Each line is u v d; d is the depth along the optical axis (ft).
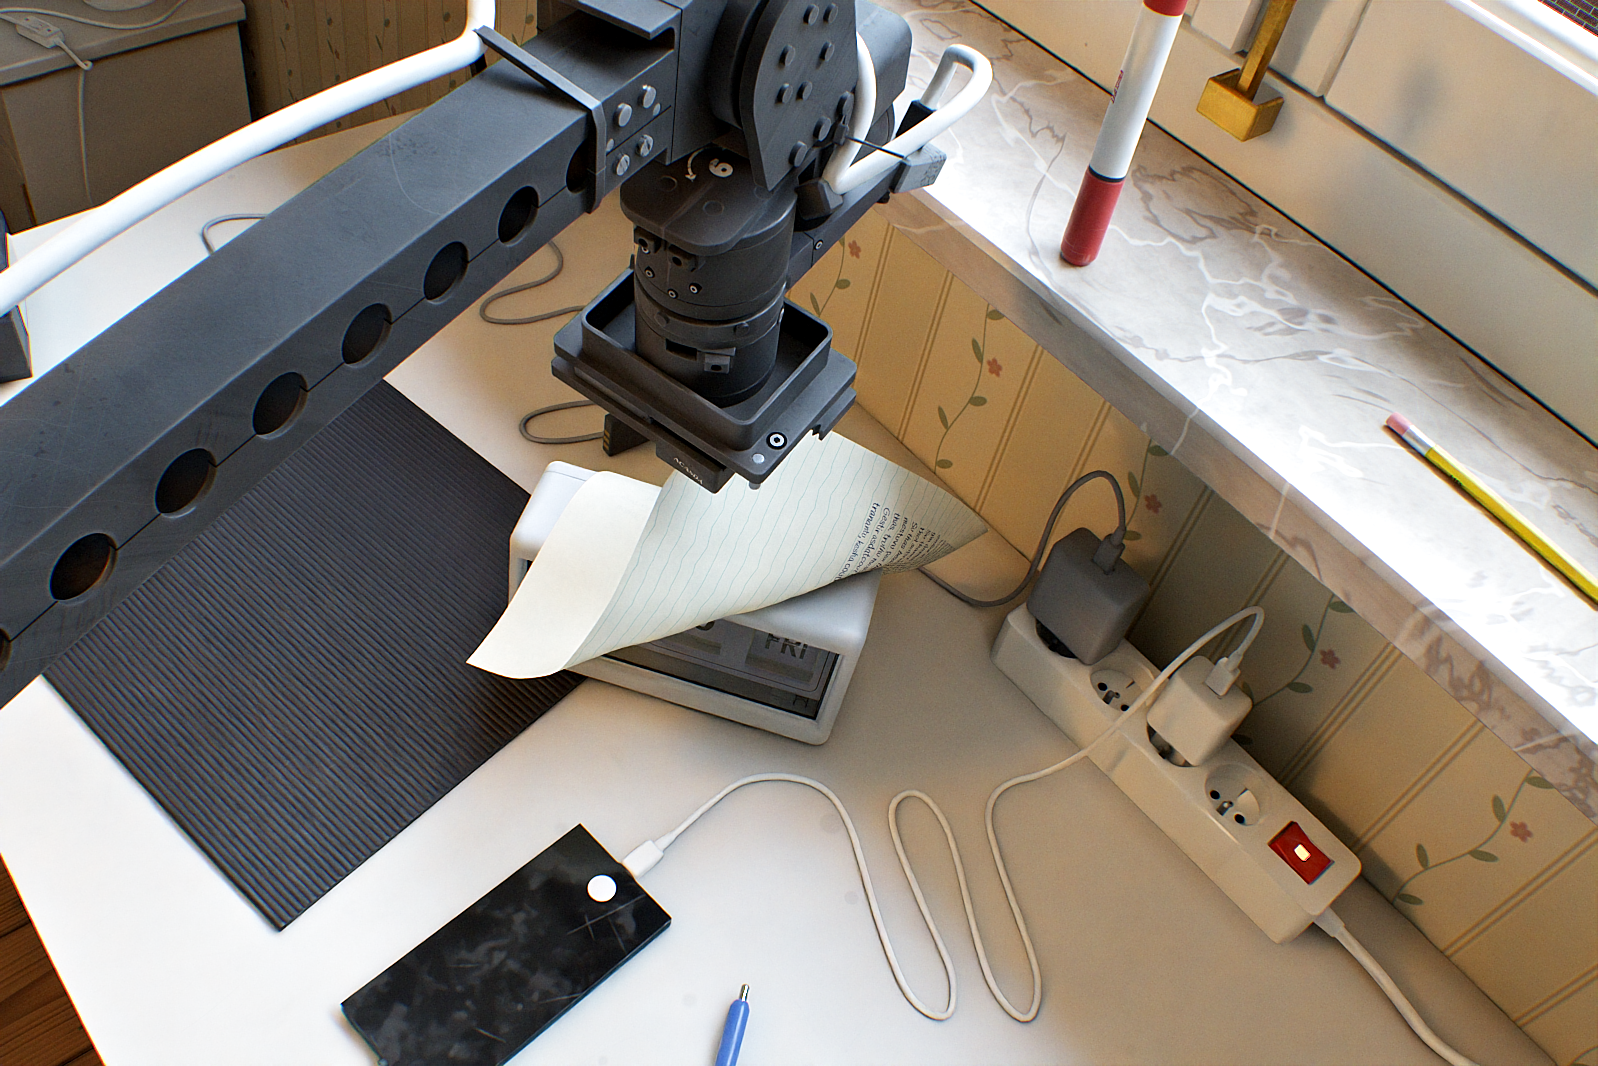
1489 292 1.949
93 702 2.243
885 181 1.740
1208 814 2.323
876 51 1.492
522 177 1.032
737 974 2.135
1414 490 1.775
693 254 1.433
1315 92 2.041
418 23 3.994
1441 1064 2.207
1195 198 2.167
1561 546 1.753
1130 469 2.489
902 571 2.505
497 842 2.218
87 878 2.050
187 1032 1.924
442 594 2.516
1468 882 2.248
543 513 2.230
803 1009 2.113
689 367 1.629
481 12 1.084
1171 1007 2.210
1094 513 2.616
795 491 2.066
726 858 2.268
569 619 2.143
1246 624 2.422
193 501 0.878
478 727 2.342
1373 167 2.013
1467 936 2.298
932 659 2.616
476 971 2.039
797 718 2.387
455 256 1.085
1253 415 1.821
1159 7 1.664
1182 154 2.255
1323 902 2.238
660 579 1.985
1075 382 2.505
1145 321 1.919
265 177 3.274
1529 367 1.948
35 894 2.016
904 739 2.484
